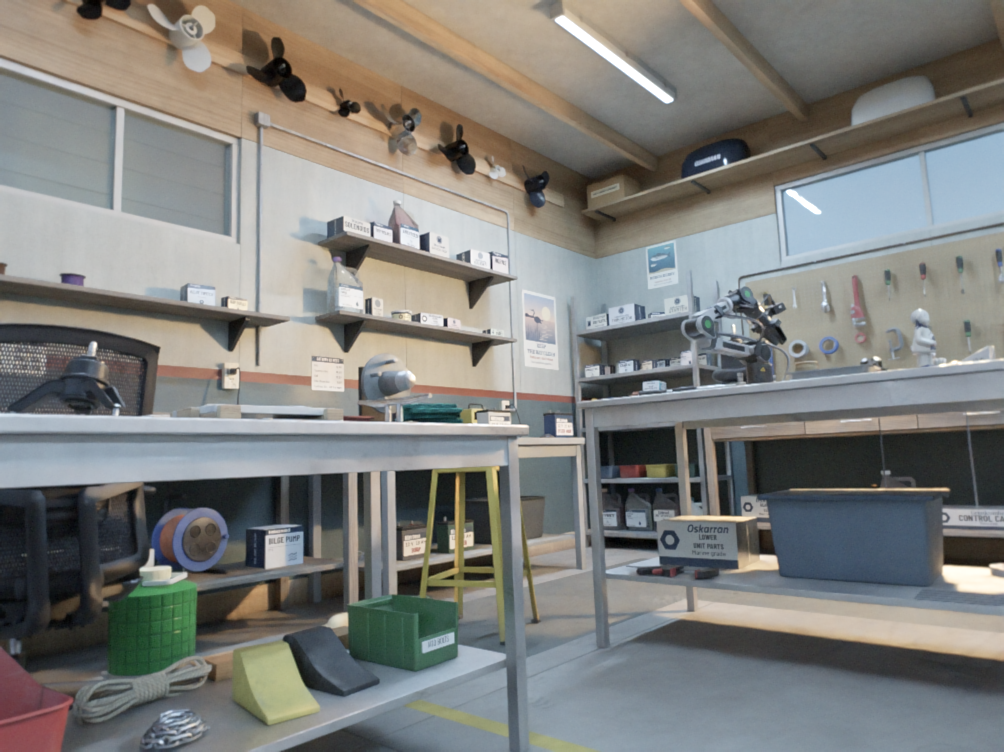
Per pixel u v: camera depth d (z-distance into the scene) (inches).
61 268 110.95
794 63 168.81
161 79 126.60
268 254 139.12
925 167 170.38
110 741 47.81
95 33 118.82
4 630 60.60
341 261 146.07
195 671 57.61
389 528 122.61
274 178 142.07
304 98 144.89
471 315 182.02
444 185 179.74
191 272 126.85
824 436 160.79
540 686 80.64
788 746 61.78
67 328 62.65
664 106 187.29
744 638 98.16
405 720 71.50
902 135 173.14
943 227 166.63
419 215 171.82
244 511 129.43
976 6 149.41
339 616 107.82
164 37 127.07
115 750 46.21
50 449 37.70
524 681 63.81
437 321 163.41
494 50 158.90
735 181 199.80
